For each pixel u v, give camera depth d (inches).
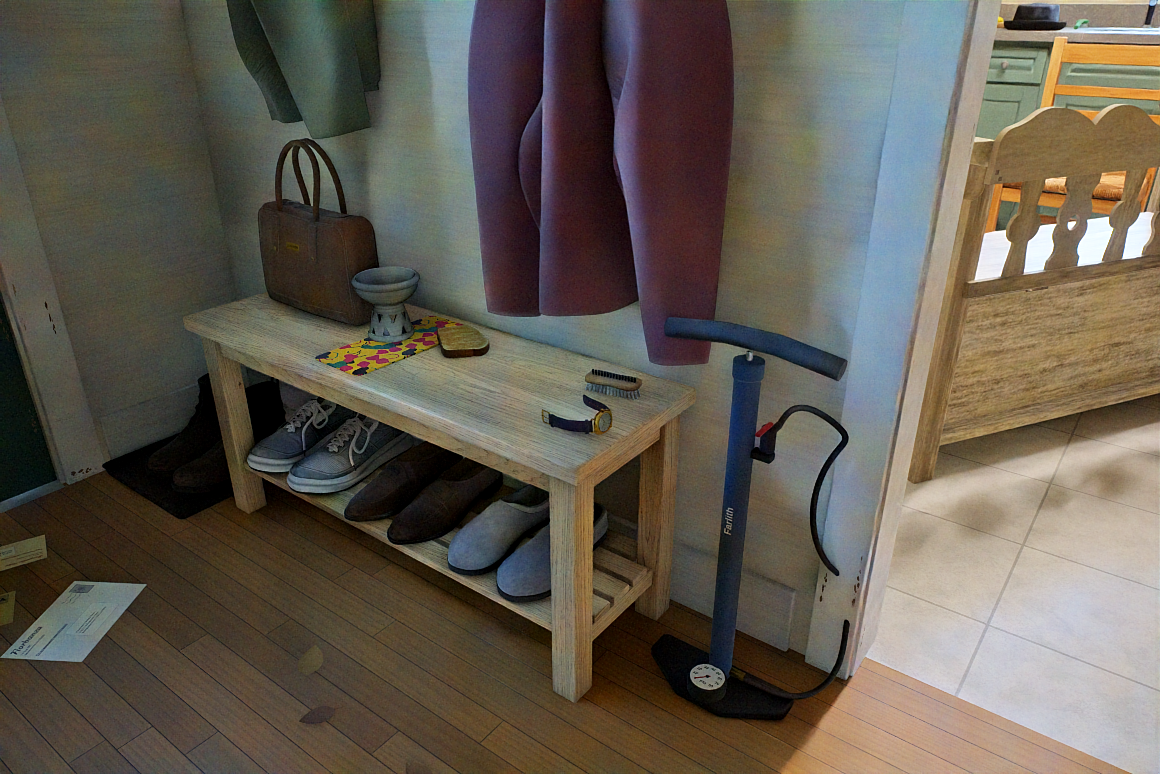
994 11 40.27
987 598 62.27
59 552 67.58
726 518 48.87
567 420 47.37
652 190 45.28
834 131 43.56
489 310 57.84
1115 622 59.87
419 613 60.83
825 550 52.14
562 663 52.29
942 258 44.85
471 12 55.25
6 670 55.72
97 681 54.81
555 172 47.88
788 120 44.84
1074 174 68.03
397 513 63.44
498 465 49.99
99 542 68.81
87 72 70.00
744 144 46.83
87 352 75.91
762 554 56.13
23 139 67.52
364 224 61.19
